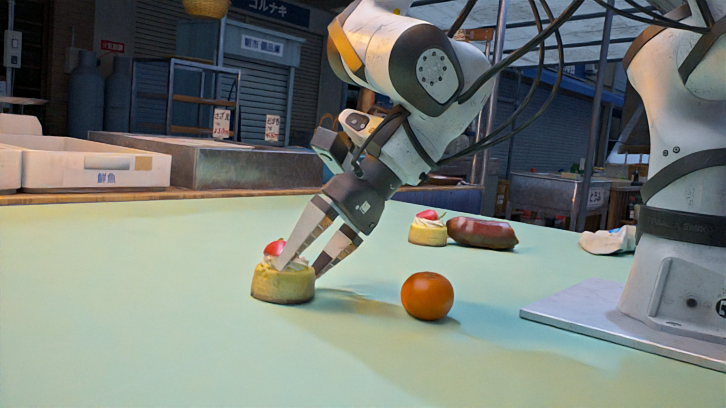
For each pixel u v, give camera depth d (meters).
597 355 0.662
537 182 4.594
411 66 0.688
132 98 4.088
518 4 4.966
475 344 0.657
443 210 1.842
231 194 1.833
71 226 1.070
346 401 0.490
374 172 0.757
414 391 0.522
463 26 5.833
